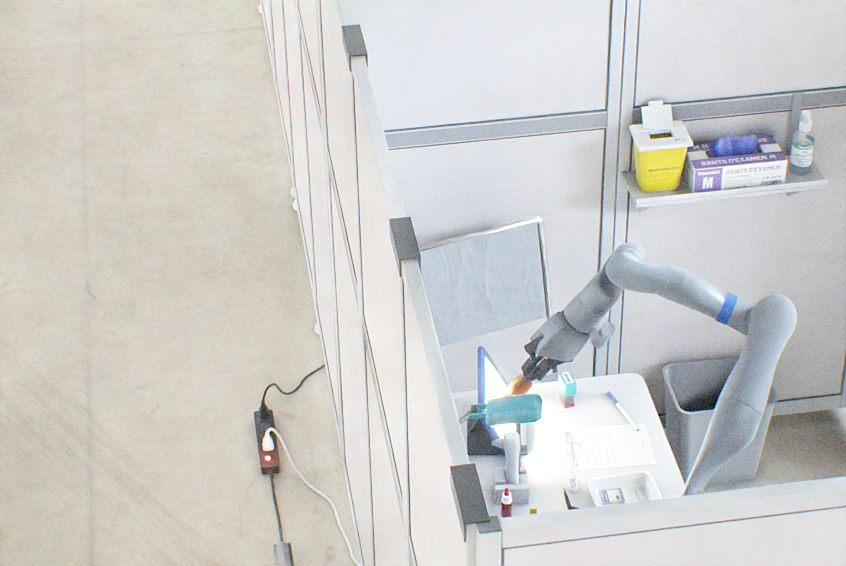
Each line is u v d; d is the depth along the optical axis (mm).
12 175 6582
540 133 4748
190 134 6779
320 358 5747
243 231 6290
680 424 5109
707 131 4830
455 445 2770
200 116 6876
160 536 5142
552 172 4830
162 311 5946
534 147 4776
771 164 4746
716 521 2688
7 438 5474
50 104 6958
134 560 5070
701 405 5313
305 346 5795
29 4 7577
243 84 7053
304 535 5137
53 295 6022
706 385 5278
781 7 4647
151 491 5285
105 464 5378
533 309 4899
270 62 7181
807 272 5157
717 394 5301
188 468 5359
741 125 4836
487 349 5140
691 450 5159
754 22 4660
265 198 6445
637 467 4238
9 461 5394
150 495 5272
